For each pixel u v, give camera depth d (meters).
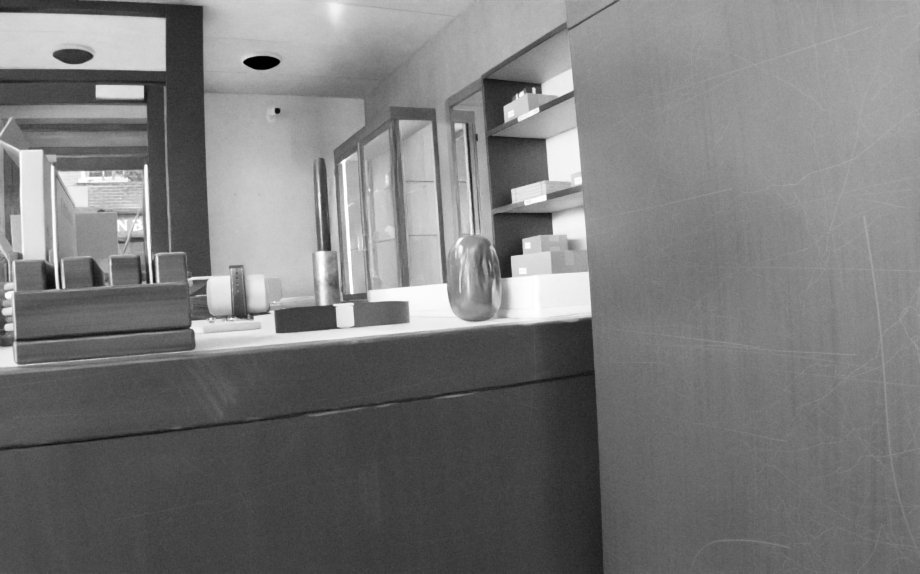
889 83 0.180
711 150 0.247
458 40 3.744
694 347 0.262
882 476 0.190
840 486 0.204
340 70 4.511
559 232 2.964
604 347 0.314
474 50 3.586
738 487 0.244
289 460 0.278
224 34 3.679
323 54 4.172
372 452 0.294
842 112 0.196
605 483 0.318
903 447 0.184
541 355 0.333
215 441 0.264
